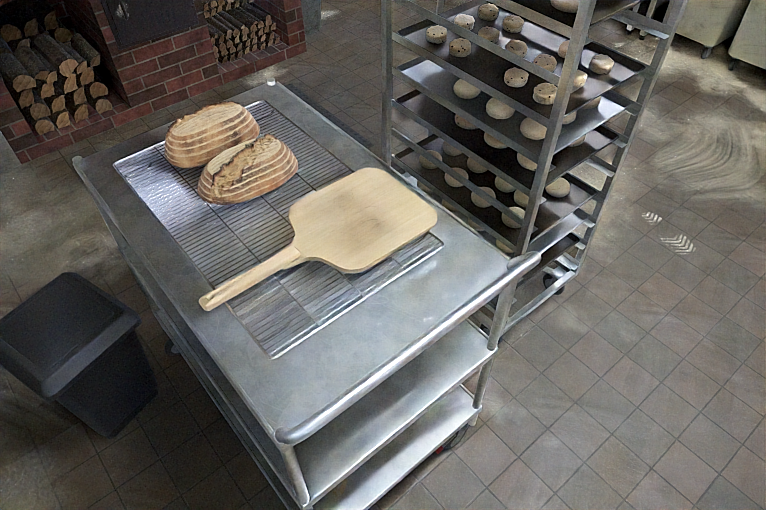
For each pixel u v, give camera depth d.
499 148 1.676
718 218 2.574
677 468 1.807
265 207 1.330
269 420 0.970
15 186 2.743
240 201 1.288
